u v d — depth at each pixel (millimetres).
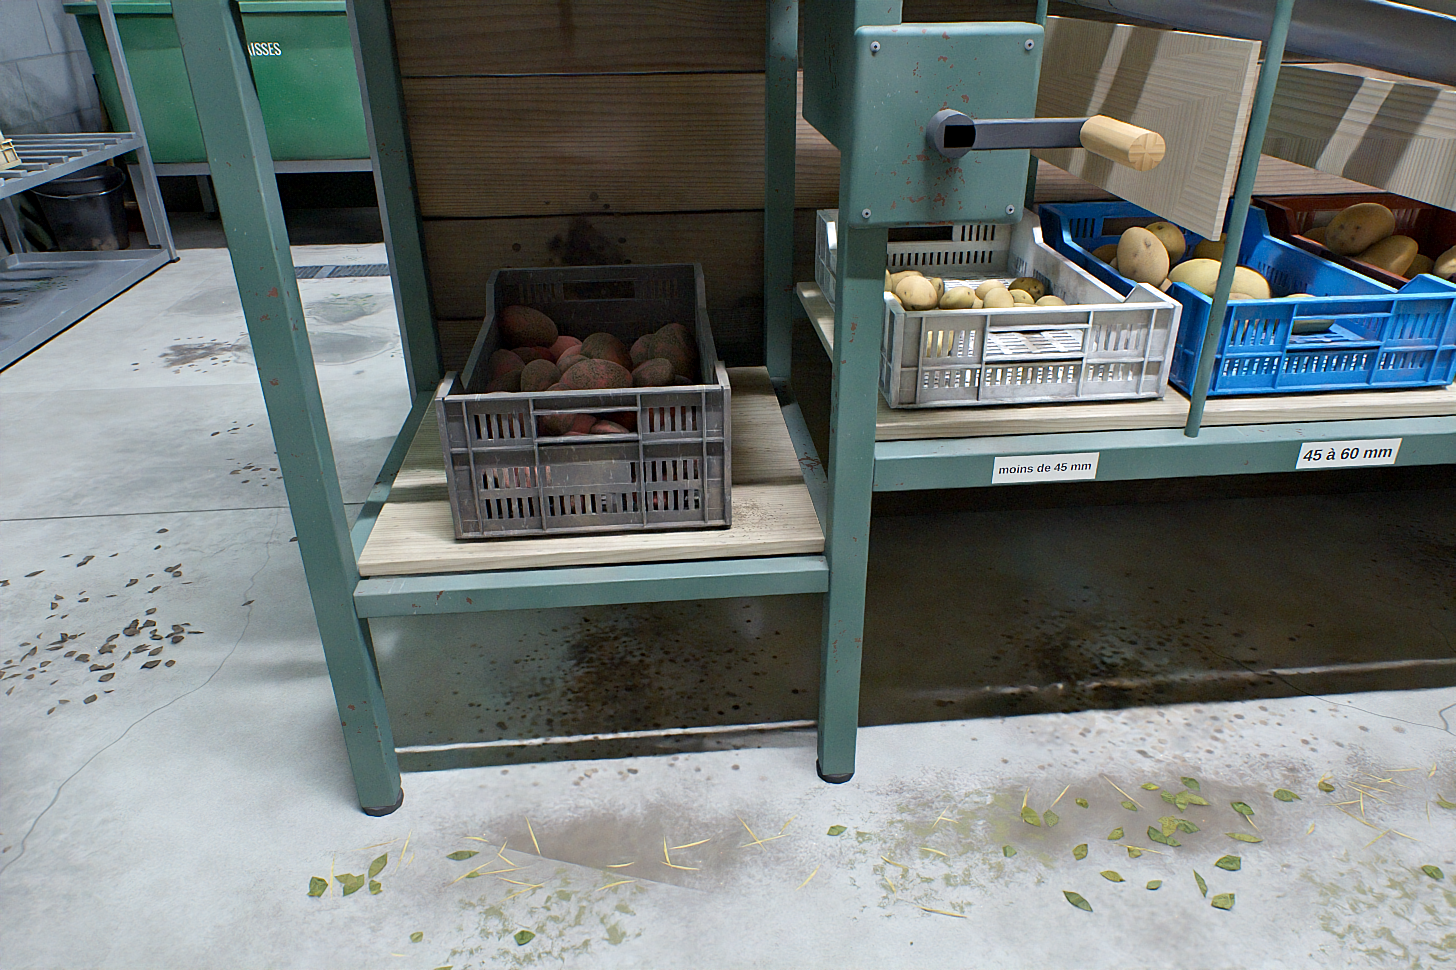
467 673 1421
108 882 1100
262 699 1373
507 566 1094
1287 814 1176
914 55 842
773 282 1530
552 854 1129
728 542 1107
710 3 1408
